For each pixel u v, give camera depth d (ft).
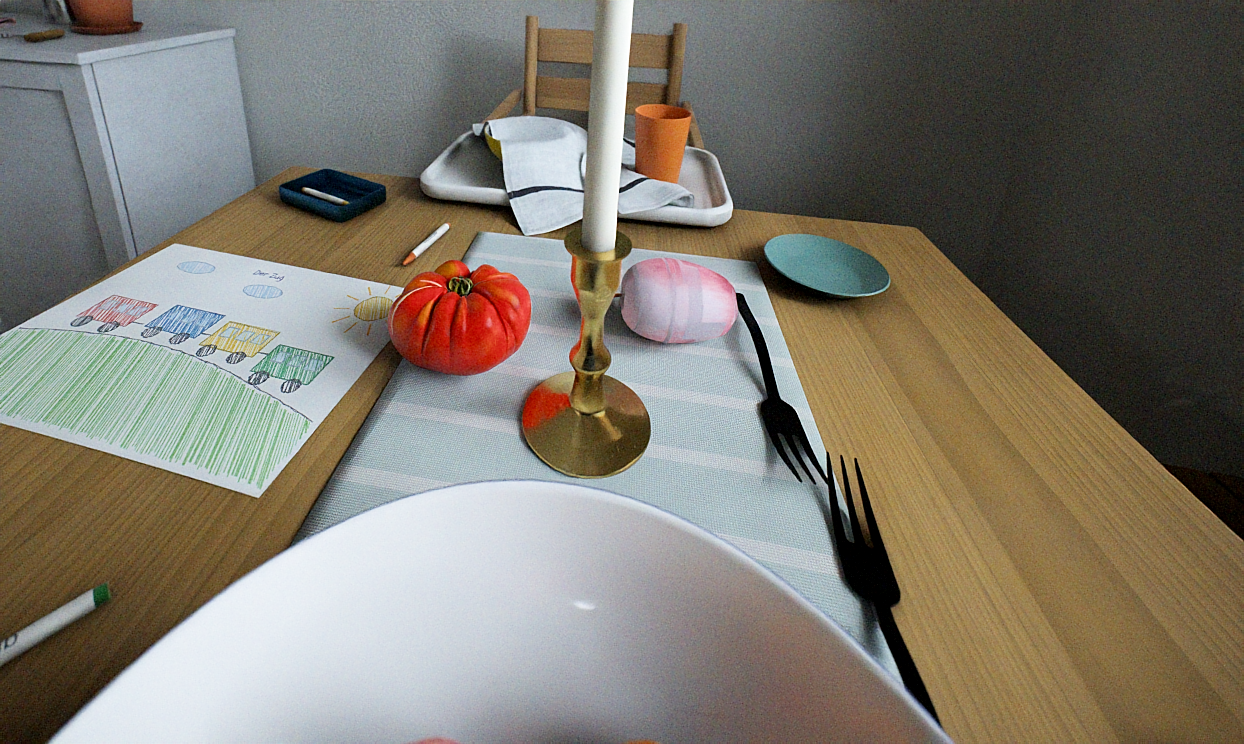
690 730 0.658
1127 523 1.094
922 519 1.071
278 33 4.591
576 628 0.726
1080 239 3.374
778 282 1.817
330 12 4.458
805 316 1.650
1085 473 1.190
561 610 0.736
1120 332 3.084
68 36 3.889
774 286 1.794
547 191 2.199
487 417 1.249
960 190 4.091
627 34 0.950
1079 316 3.343
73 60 3.362
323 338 1.484
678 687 0.680
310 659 0.667
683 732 0.658
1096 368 3.213
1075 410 1.353
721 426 1.248
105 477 1.099
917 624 0.908
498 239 2.013
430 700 0.684
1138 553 1.042
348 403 1.280
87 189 3.745
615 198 1.050
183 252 1.872
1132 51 3.147
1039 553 1.027
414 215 2.183
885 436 1.248
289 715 0.642
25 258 4.032
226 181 4.687
